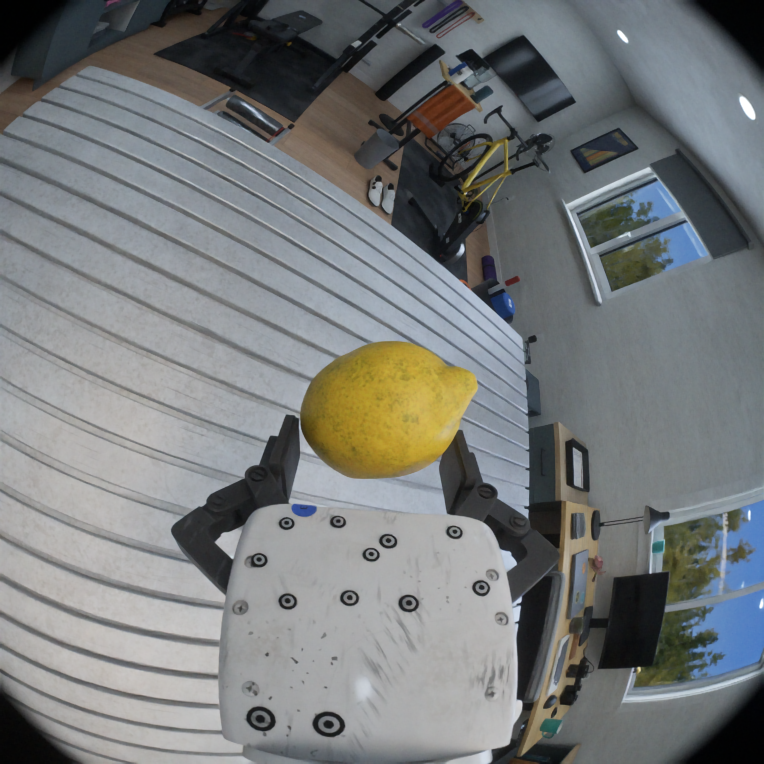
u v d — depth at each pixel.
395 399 0.148
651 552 1.268
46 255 0.235
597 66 1.878
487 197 3.579
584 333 2.160
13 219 0.191
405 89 2.763
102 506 0.238
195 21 1.365
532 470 1.595
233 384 0.374
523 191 3.152
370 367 0.156
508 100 2.656
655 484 1.428
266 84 1.731
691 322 1.503
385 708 0.058
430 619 0.085
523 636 0.707
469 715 0.057
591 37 1.570
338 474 0.436
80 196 0.270
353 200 0.606
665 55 0.758
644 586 1.108
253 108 1.338
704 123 0.964
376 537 0.114
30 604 0.135
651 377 1.663
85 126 0.258
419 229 2.398
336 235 0.549
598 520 1.473
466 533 0.120
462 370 0.162
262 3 1.560
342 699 0.060
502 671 0.070
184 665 0.227
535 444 1.639
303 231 0.502
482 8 1.681
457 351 0.697
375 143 1.984
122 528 0.246
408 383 0.151
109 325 0.284
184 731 0.178
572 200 2.585
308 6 1.808
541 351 2.408
